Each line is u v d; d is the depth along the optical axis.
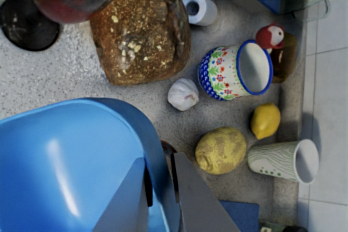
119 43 0.434
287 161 0.583
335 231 0.614
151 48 0.442
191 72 0.586
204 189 0.124
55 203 0.214
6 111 0.402
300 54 0.717
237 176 0.644
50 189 0.212
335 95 0.660
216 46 0.628
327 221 0.628
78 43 0.462
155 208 0.197
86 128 0.199
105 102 0.152
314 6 0.732
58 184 0.213
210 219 0.100
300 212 0.672
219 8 0.638
